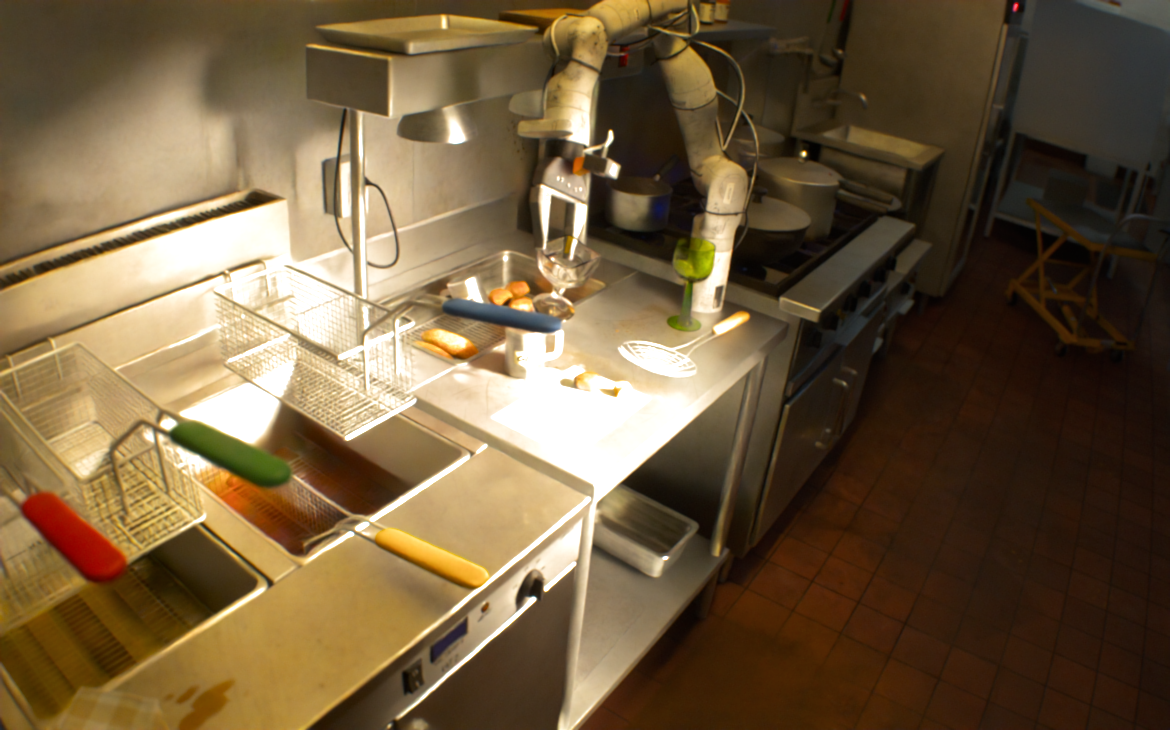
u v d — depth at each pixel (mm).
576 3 2055
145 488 1124
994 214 5419
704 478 2185
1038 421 3297
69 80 1084
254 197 1415
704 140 1646
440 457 1308
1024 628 2206
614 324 1703
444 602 988
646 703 1934
